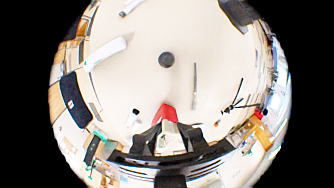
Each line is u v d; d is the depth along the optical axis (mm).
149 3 66
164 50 143
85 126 260
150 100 197
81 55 421
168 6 79
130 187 541
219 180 1502
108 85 159
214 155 58
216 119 277
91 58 72
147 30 113
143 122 233
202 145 60
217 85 197
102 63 127
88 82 717
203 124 263
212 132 332
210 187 1108
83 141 830
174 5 78
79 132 803
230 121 321
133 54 137
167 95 195
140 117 222
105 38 94
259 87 1288
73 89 180
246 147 1212
